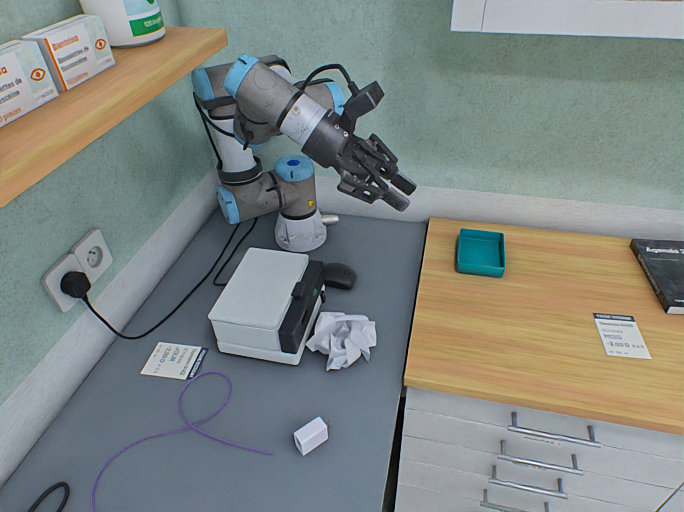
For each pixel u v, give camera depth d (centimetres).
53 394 81.4
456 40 93.7
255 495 70.0
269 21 99.7
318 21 97.4
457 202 116.9
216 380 85.8
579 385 80.6
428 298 97.6
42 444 77.2
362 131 110.7
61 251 79.1
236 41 104.0
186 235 117.7
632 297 96.1
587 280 100.3
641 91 91.9
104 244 87.5
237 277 90.8
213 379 86.0
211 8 100.8
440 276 102.6
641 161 100.3
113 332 94.9
